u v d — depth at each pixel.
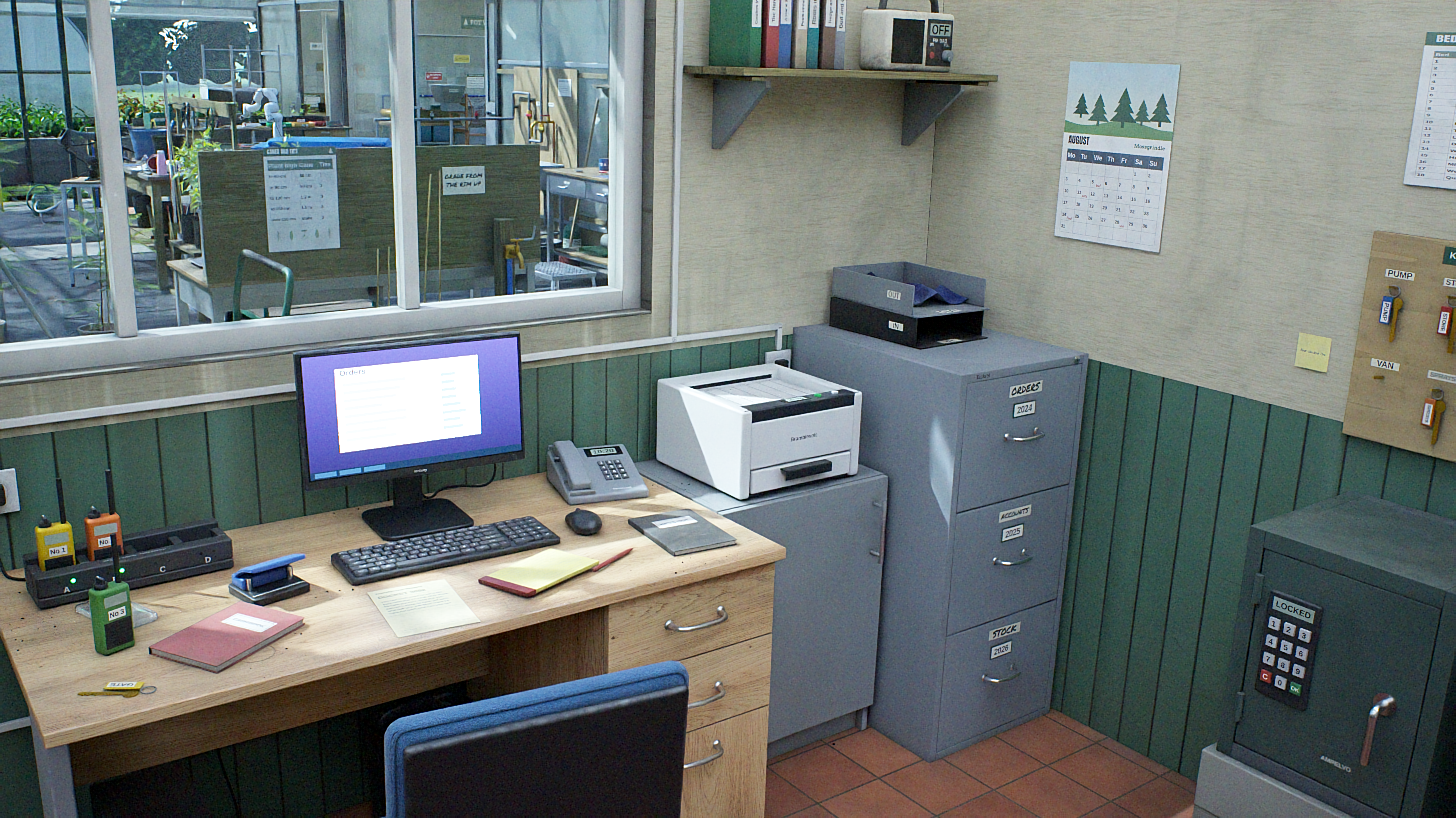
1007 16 3.325
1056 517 3.307
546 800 1.701
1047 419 3.190
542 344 2.989
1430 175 2.509
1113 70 3.078
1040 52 3.255
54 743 1.839
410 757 1.577
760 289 3.343
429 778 1.600
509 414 2.747
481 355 2.689
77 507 2.449
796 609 3.096
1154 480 3.151
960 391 2.969
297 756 2.853
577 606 2.351
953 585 3.118
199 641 2.106
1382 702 2.300
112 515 2.316
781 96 3.239
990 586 3.208
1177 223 3.001
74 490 2.439
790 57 2.991
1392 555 2.355
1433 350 2.537
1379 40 2.559
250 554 2.513
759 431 2.935
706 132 3.127
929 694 3.192
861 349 3.225
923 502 3.117
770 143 3.252
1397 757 2.308
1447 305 2.503
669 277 3.161
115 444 2.466
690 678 2.588
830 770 3.182
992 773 3.188
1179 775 3.198
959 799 3.070
